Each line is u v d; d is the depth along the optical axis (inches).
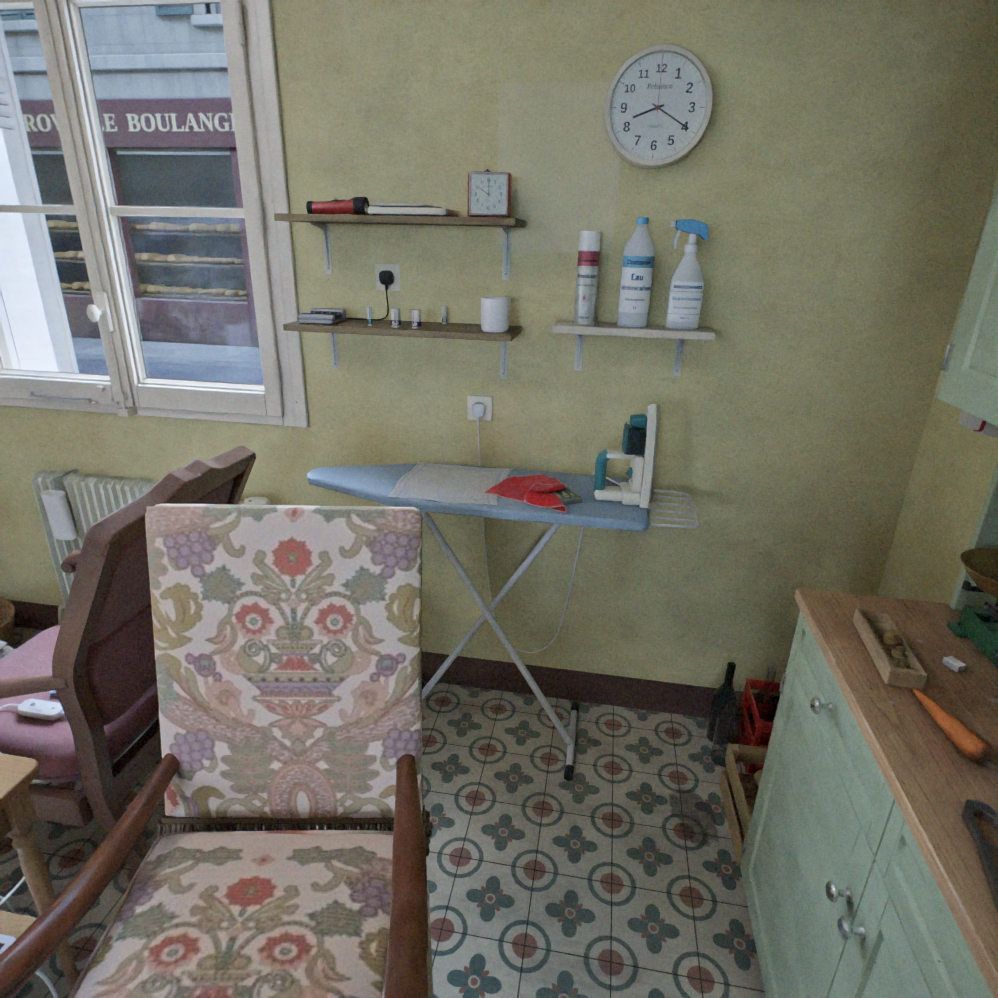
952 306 65.47
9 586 102.40
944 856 29.44
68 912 35.41
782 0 58.84
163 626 44.07
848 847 40.24
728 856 68.78
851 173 62.79
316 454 84.25
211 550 42.89
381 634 44.19
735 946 59.96
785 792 52.89
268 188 72.49
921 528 68.92
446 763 80.07
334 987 34.75
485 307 67.11
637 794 76.24
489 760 80.69
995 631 43.15
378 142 69.12
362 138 69.25
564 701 91.35
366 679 44.55
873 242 64.60
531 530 82.91
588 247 65.99
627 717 88.57
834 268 66.05
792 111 61.78
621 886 65.29
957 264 64.05
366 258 73.85
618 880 65.90
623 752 82.47
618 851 69.04
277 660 44.01
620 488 69.90
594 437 76.95
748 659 84.35
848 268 65.83
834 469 73.47
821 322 68.10
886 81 59.70
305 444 83.99
